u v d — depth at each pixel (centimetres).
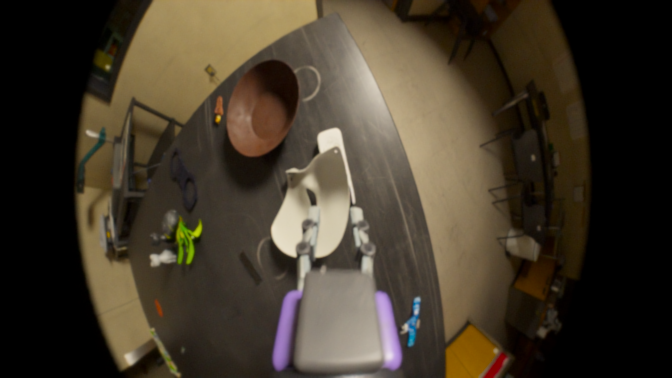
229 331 29.5
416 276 29.3
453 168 118.7
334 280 5.9
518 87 96.8
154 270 31.1
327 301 5.1
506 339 91.7
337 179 26.9
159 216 32.1
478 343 69.5
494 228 112.8
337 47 32.6
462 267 112.9
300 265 10.6
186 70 64.1
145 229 32.3
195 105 94.9
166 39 34.0
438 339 27.8
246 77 28.3
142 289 30.7
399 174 30.7
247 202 31.2
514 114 118.6
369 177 30.8
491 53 125.3
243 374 28.4
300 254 11.4
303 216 30.0
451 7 78.7
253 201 31.2
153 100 51.9
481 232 113.7
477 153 118.5
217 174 31.8
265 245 30.6
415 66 124.9
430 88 123.3
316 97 32.0
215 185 31.7
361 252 11.8
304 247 11.8
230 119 27.9
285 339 5.3
